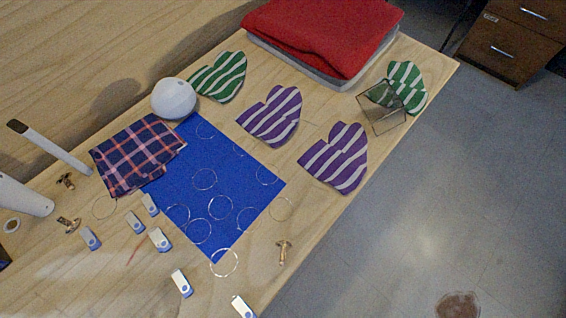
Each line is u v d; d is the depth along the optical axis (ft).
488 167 4.939
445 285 4.076
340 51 2.208
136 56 2.160
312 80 2.441
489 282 4.093
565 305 3.956
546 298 3.997
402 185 4.787
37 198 1.783
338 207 1.921
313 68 2.318
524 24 4.841
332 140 2.136
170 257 1.774
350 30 2.411
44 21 1.606
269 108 2.249
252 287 1.694
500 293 4.027
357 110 2.293
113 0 1.813
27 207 1.733
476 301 3.981
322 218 1.886
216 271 1.736
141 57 2.197
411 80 2.399
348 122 2.240
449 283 4.088
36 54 1.668
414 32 6.524
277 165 2.067
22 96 1.739
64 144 2.132
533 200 4.661
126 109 2.371
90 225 1.867
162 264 1.755
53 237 1.832
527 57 5.142
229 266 1.749
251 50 2.609
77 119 2.095
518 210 4.584
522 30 4.918
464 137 5.221
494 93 5.695
